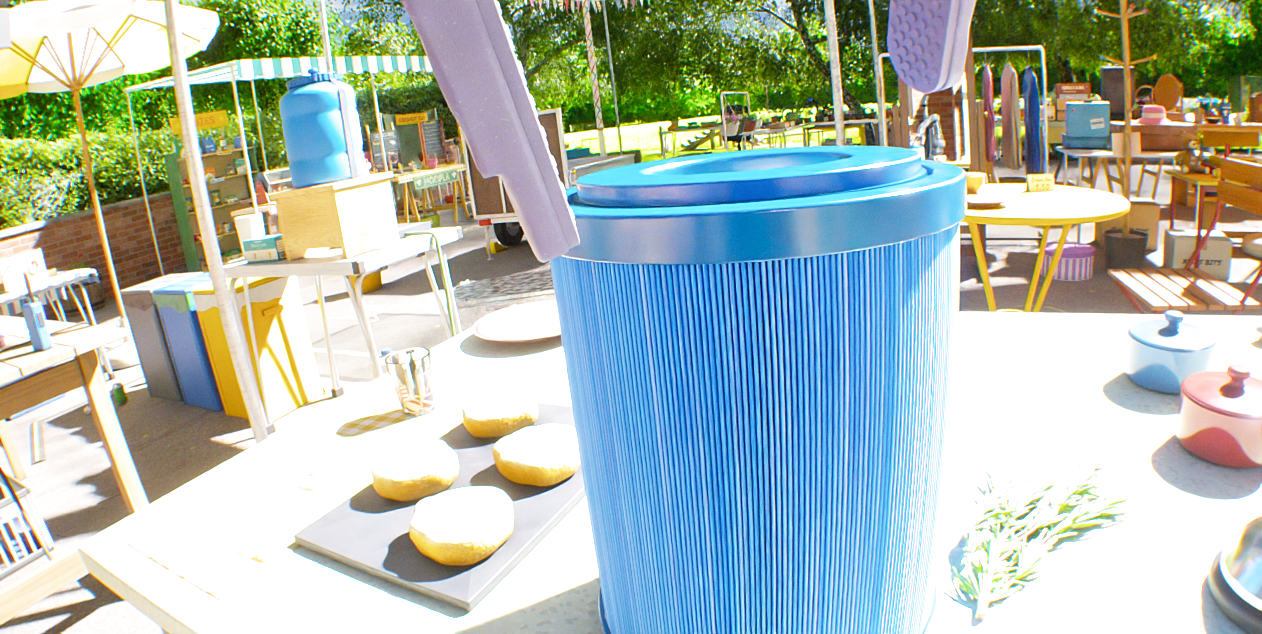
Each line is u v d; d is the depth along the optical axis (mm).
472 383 725
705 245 198
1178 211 4578
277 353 2698
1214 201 3409
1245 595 235
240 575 405
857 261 199
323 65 6274
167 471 2263
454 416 643
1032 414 490
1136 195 5286
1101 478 370
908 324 211
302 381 2826
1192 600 264
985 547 340
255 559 424
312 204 2012
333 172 2006
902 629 253
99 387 1399
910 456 226
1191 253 2917
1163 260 3210
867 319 204
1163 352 464
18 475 2212
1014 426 478
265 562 420
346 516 461
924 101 3425
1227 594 247
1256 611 229
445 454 495
